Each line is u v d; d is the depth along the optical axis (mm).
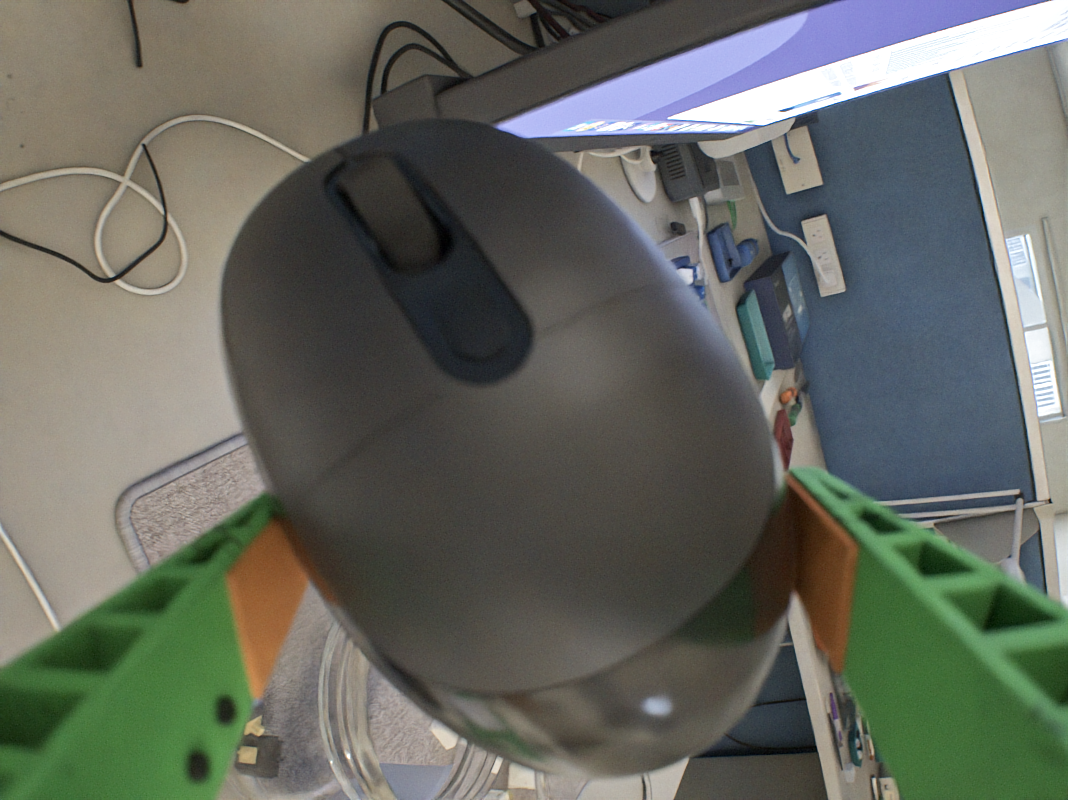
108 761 53
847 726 1409
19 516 225
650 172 892
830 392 1675
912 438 1632
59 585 232
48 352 245
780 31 216
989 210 1443
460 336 82
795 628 1209
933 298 1536
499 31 368
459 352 81
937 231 1496
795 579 99
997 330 1502
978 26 336
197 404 299
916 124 1453
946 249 1499
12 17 246
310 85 398
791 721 1943
